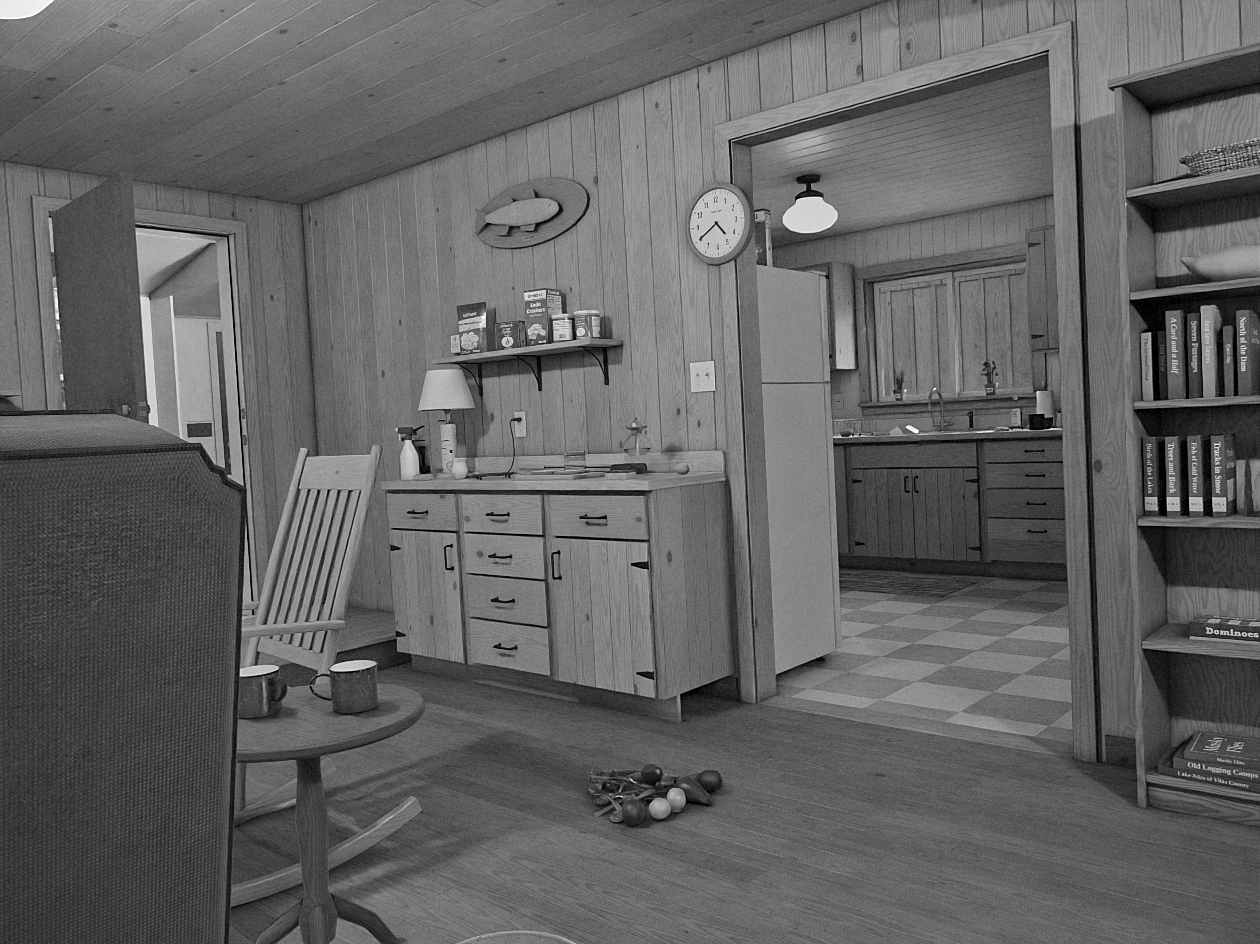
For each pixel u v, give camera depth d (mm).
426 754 3362
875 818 2635
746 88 3631
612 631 3622
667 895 2265
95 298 4299
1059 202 2928
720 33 3450
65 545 549
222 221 5248
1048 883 2228
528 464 4489
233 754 667
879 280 7272
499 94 3952
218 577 620
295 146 4501
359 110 4056
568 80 3835
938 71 3141
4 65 3400
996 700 3638
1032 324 6207
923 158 5303
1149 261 2709
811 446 4256
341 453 5509
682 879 2341
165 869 632
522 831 2671
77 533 552
